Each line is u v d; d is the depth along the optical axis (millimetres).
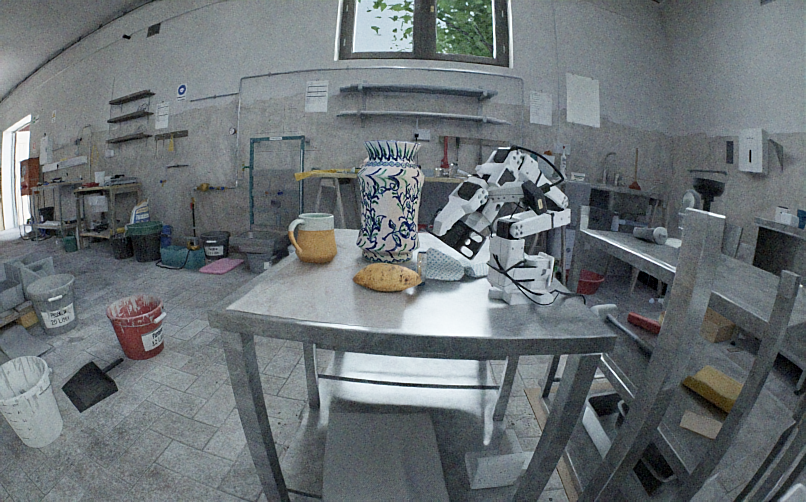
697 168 2099
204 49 2701
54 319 1121
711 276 243
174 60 2747
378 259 740
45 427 526
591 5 2228
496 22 2530
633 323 909
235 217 3066
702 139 1971
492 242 519
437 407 920
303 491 588
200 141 2927
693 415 429
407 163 705
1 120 3219
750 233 1444
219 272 2436
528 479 489
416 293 571
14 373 558
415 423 847
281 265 704
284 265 705
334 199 2752
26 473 355
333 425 825
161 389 1024
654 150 2489
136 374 1069
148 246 2577
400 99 2680
